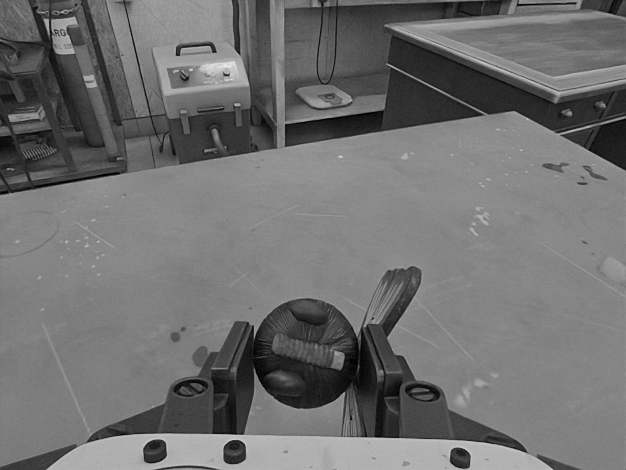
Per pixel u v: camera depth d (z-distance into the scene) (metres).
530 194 0.552
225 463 0.067
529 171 0.601
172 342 0.352
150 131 2.360
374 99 2.314
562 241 0.474
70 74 1.731
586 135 1.256
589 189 0.566
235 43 2.026
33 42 1.769
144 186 0.542
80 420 0.296
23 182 1.726
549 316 0.385
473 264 0.439
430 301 0.396
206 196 0.527
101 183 0.545
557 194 0.554
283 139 2.107
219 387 0.113
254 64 2.265
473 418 0.305
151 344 0.349
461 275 0.425
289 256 0.442
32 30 1.841
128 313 0.375
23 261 0.424
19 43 1.781
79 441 0.284
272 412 0.305
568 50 1.318
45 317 0.368
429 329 0.370
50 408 0.302
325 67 2.517
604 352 0.354
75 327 0.361
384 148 0.645
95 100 1.679
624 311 0.391
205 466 0.066
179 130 1.740
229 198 0.525
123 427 0.094
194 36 2.123
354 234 0.474
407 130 0.699
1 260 0.424
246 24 2.164
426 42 1.360
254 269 0.425
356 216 0.502
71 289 0.396
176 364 0.335
